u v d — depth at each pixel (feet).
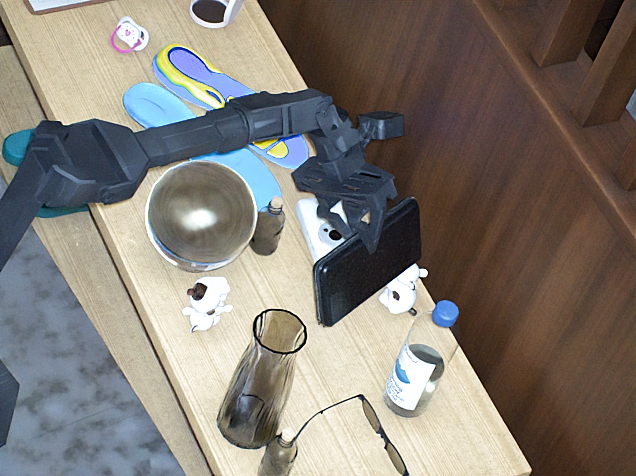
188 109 7.929
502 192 7.131
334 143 6.485
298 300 7.382
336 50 8.240
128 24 8.110
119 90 7.959
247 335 7.197
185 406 6.954
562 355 6.970
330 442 6.937
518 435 7.424
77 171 5.822
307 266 7.519
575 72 6.815
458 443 7.078
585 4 6.555
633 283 6.418
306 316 7.334
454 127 7.378
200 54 8.237
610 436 6.773
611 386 6.694
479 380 7.329
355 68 8.099
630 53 6.312
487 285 7.400
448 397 7.222
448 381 7.278
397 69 7.730
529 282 7.084
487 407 7.234
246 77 8.205
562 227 6.776
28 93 9.606
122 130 6.089
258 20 8.488
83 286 8.811
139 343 8.656
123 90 7.965
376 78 7.930
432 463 6.983
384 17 7.740
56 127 5.942
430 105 7.527
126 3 8.353
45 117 9.516
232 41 8.347
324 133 6.447
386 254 6.906
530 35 6.901
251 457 6.805
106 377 6.956
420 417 7.121
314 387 7.099
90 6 8.283
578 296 6.774
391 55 7.754
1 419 6.681
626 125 6.677
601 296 6.628
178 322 7.160
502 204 7.151
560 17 6.570
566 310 6.874
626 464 6.711
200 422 6.859
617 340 6.591
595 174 6.458
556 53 6.742
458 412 7.183
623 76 6.422
